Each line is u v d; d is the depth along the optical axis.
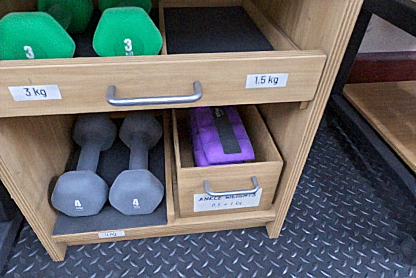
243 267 0.544
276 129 0.513
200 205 0.512
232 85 0.342
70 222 0.517
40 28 0.319
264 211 0.545
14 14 0.324
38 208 0.461
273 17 0.492
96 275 0.529
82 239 0.514
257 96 0.357
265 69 0.334
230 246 0.576
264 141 0.536
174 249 0.569
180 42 0.470
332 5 0.320
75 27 0.471
